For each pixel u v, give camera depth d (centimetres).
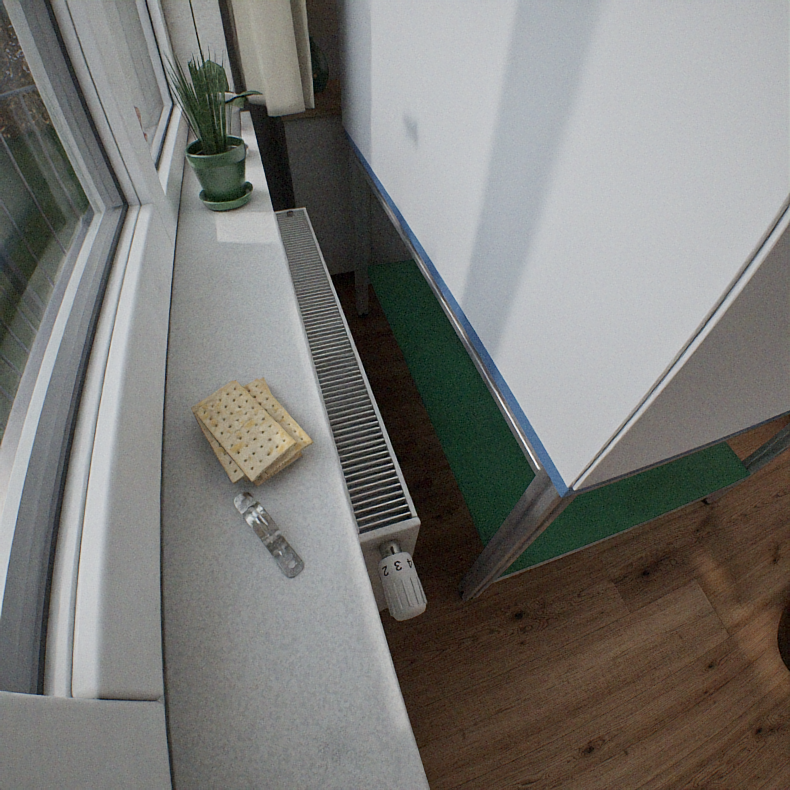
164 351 38.0
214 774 22.7
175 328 47.3
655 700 93.2
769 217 19.4
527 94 36.9
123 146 38.9
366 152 100.3
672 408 35.1
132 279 34.8
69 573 19.4
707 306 24.9
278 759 23.4
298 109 94.1
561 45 30.6
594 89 28.9
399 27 61.4
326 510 34.0
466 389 125.2
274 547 31.3
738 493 129.8
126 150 39.3
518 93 38.1
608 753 86.6
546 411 47.5
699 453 112.3
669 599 109.0
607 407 37.0
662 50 22.2
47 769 11.5
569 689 95.9
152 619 23.2
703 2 18.2
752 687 92.9
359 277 162.1
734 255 22.1
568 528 98.4
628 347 32.8
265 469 33.2
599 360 36.7
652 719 90.5
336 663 27.0
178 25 80.5
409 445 140.1
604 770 84.4
